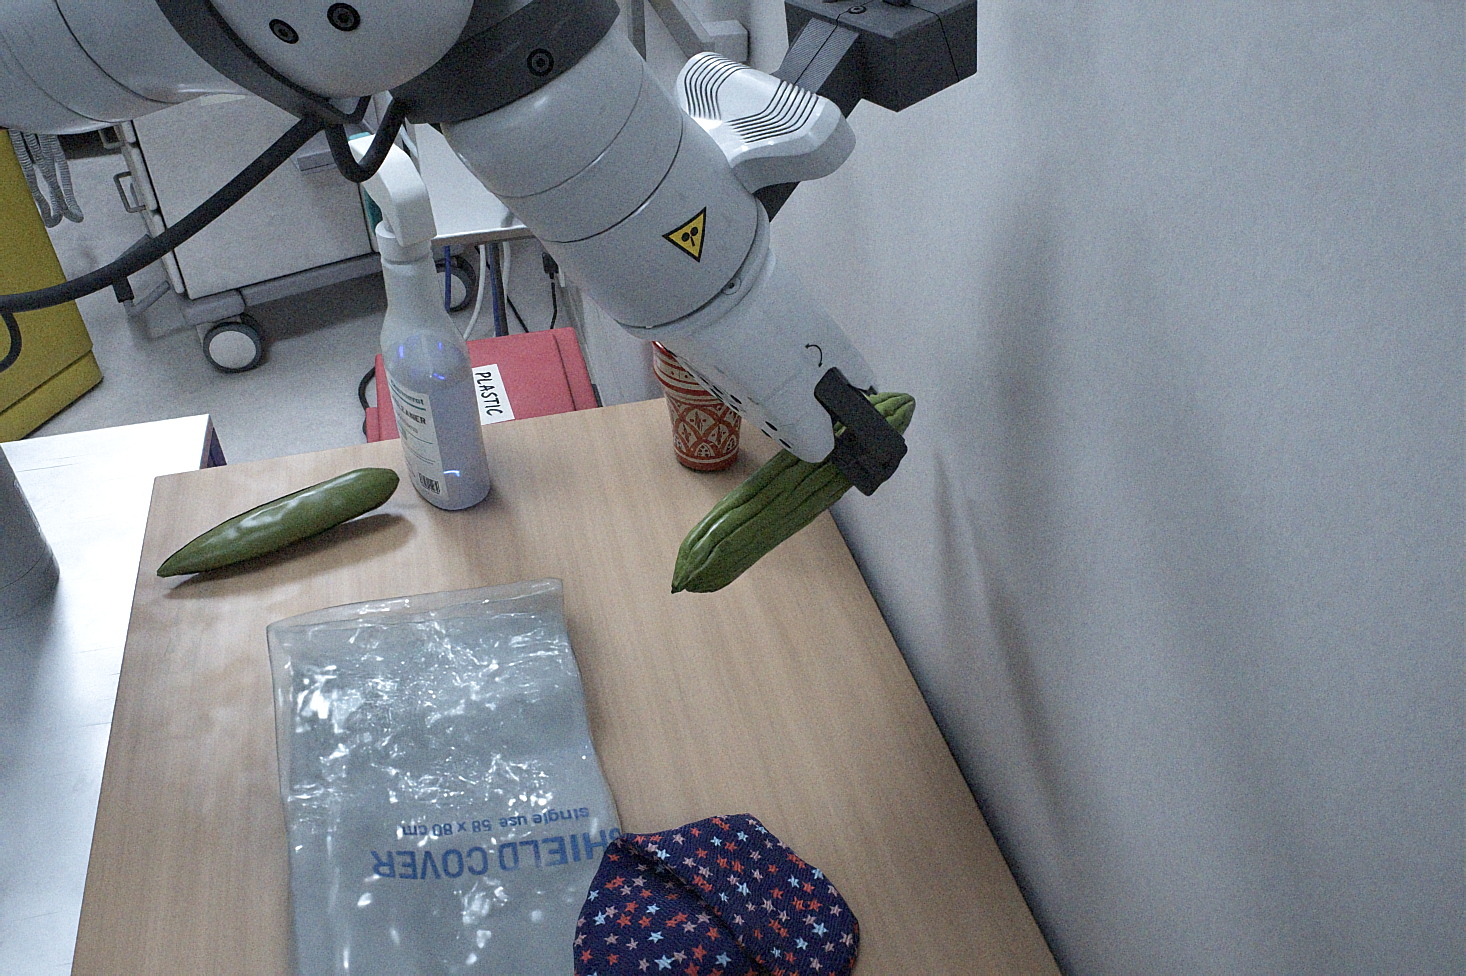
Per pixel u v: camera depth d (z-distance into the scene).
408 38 0.308
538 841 0.654
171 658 0.759
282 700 0.732
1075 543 0.523
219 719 0.720
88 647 0.930
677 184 0.402
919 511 0.709
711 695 0.736
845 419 0.488
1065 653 0.550
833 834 0.657
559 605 0.797
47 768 0.838
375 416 1.732
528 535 0.851
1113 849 0.533
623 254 0.409
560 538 0.849
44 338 2.402
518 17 0.344
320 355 2.661
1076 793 0.562
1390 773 0.348
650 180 0.393
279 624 0.783
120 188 2.509
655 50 1.263
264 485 0.896
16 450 1.130
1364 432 0.337
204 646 0.767
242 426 2.453
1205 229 0.395
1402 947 0.354
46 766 0.839
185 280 2.442
